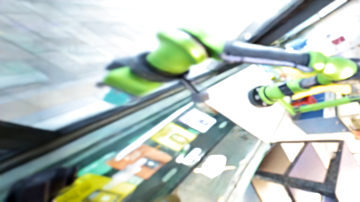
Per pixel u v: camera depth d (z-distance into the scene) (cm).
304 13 80.9
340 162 85.1
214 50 16.7
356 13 232.7
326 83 33.1
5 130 33.1
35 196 16.9
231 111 51.6
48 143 58.9
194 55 15.4
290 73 144.4
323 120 194.8
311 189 72.6
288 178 86.0
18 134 38.4
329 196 66.8
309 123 212.3
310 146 128.8
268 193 117.8
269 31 94.2
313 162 120.1
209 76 136.1
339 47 277.9
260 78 76.0
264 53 18.4
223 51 16.6
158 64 16.8
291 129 216.3
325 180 79.0
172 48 15.2
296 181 80.8
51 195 19.5
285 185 85.0
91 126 69.3
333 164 85.2
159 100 101.4
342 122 183.2
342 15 240.9
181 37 14.2
